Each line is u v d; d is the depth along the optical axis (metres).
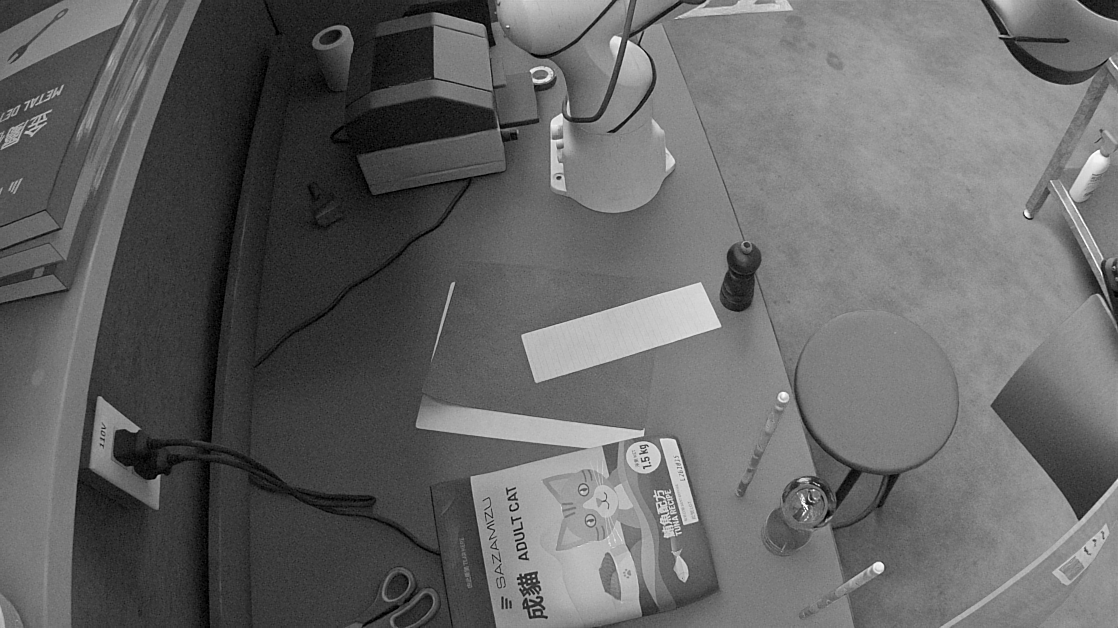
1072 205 1.754
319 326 0.979
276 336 0.975
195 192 0.926
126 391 0.684
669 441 0.794
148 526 0.670
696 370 0.912
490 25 1.224
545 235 1.033
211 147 0.992
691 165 1.086
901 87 2.293
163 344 0.787
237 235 0.973
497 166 1.077
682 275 0.985
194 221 0.916
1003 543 1.491
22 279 0.323
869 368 1.159
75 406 0.312
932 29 2.472
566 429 0.881
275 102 1.161
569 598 0.711
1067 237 1.936
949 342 1.784
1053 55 0.410
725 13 2.527
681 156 1.096
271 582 0.793
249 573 0.795
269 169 1.108
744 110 2.251
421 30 1.033
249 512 0.839
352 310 0.989
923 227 1.980
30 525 0.266
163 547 0.690
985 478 1.583
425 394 0.916
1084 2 0.326
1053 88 2.298
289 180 1.129
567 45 0.782
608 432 0.876
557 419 0.888
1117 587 1.377
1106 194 1.772
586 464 0.785
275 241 1.064
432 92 0.945
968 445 1.632
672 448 0.787
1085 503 0.492
